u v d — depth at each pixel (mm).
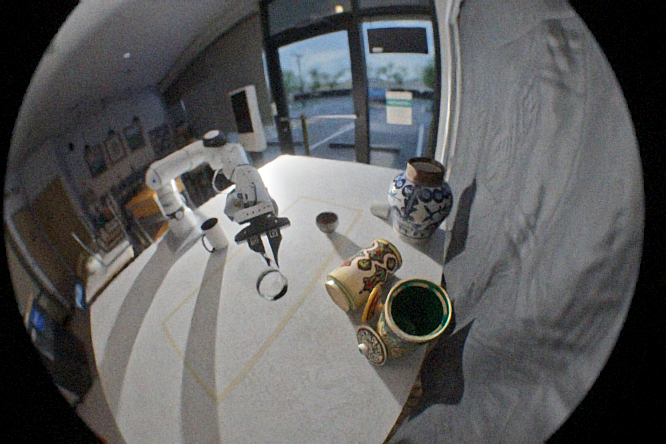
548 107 72
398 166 3279
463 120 566
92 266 637
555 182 87
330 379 298
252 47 1442
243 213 379
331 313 446
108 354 186
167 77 2450
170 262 625
